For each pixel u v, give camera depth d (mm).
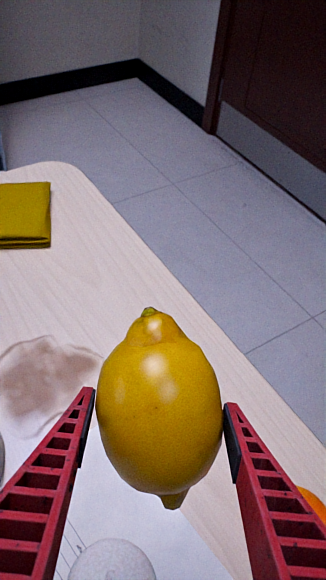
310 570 113
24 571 110
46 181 676
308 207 1925
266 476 148
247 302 1582
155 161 2093
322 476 441
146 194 1930
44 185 671
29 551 109
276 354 1449
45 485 137
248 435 172
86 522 399
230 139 2175
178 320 552
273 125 1925
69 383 486
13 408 463
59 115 2295
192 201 1922
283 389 1369
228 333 1489
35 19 2154
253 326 1516
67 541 388
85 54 2393
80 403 179
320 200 1857
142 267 605
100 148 2129
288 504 139
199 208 1895
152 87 2534
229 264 1695
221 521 408
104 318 546
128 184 1966
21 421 455
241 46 1916
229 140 2183
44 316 541
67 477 135
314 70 1663
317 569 114
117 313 552
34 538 119
